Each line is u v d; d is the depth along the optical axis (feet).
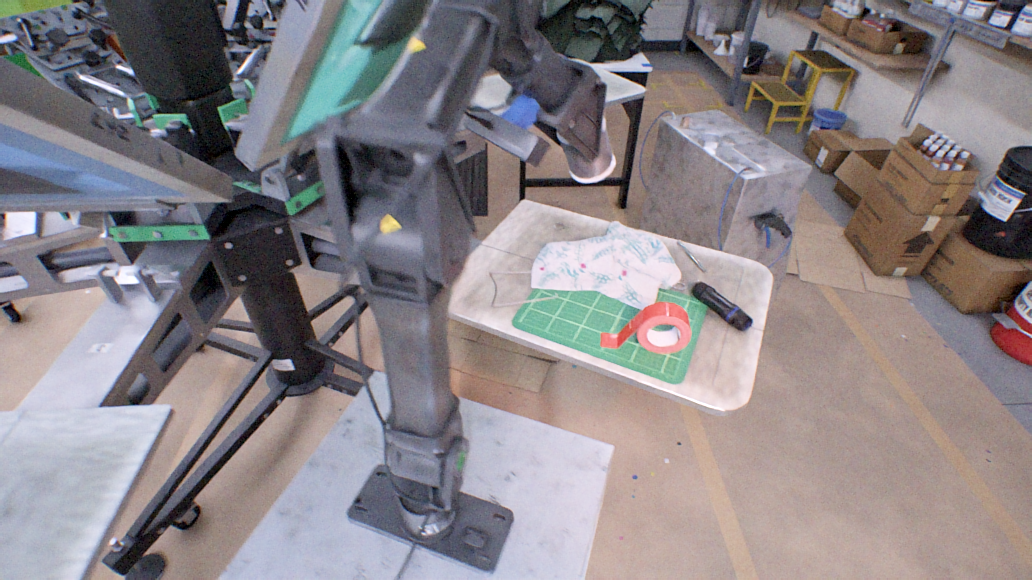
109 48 4.593
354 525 2.013
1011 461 5.674
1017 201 6.787
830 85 12.222
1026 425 6.033
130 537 4.455
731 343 2.884
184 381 6.353
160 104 3.944
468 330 7.062
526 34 1.600
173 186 2.258
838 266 8.249
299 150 2.827
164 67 3.580
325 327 7.085
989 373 6.624
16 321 7.021
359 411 2.414
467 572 1.889
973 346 6.980
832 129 11.202
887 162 7.878
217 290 4.271
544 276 3.272
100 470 2.259
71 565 1.964
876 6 10.713
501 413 2.416
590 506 2.083
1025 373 6.632
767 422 6.015
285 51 2.057
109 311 3.200
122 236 3.504
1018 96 7.864
